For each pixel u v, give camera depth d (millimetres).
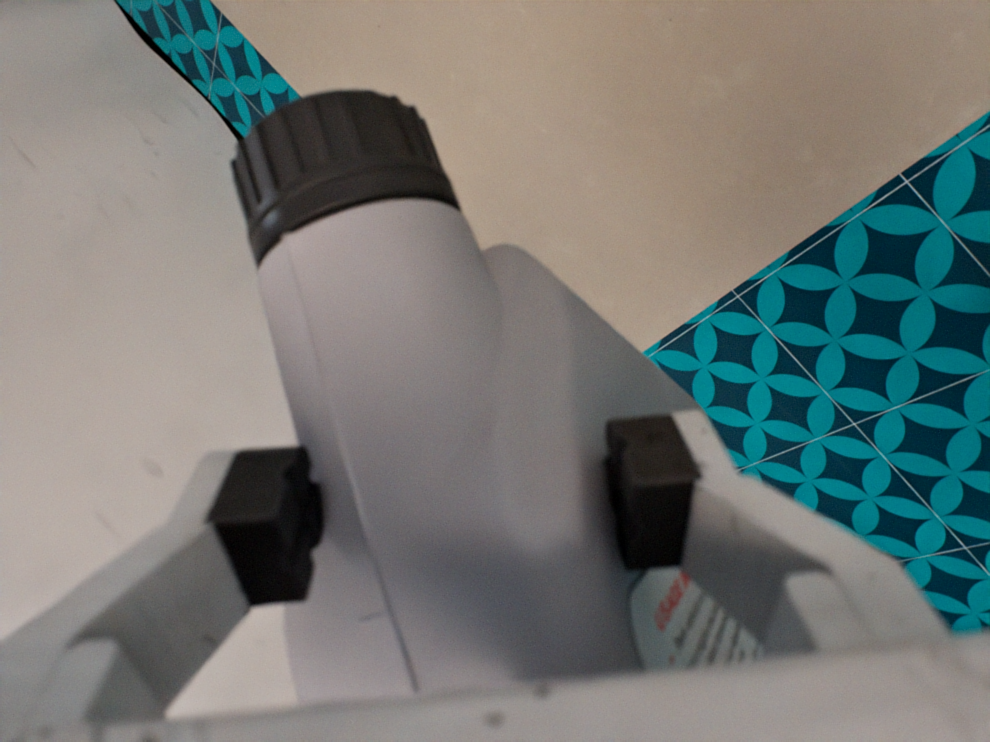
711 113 412
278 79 629
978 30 314
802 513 74
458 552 86
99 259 588
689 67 404
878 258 403
